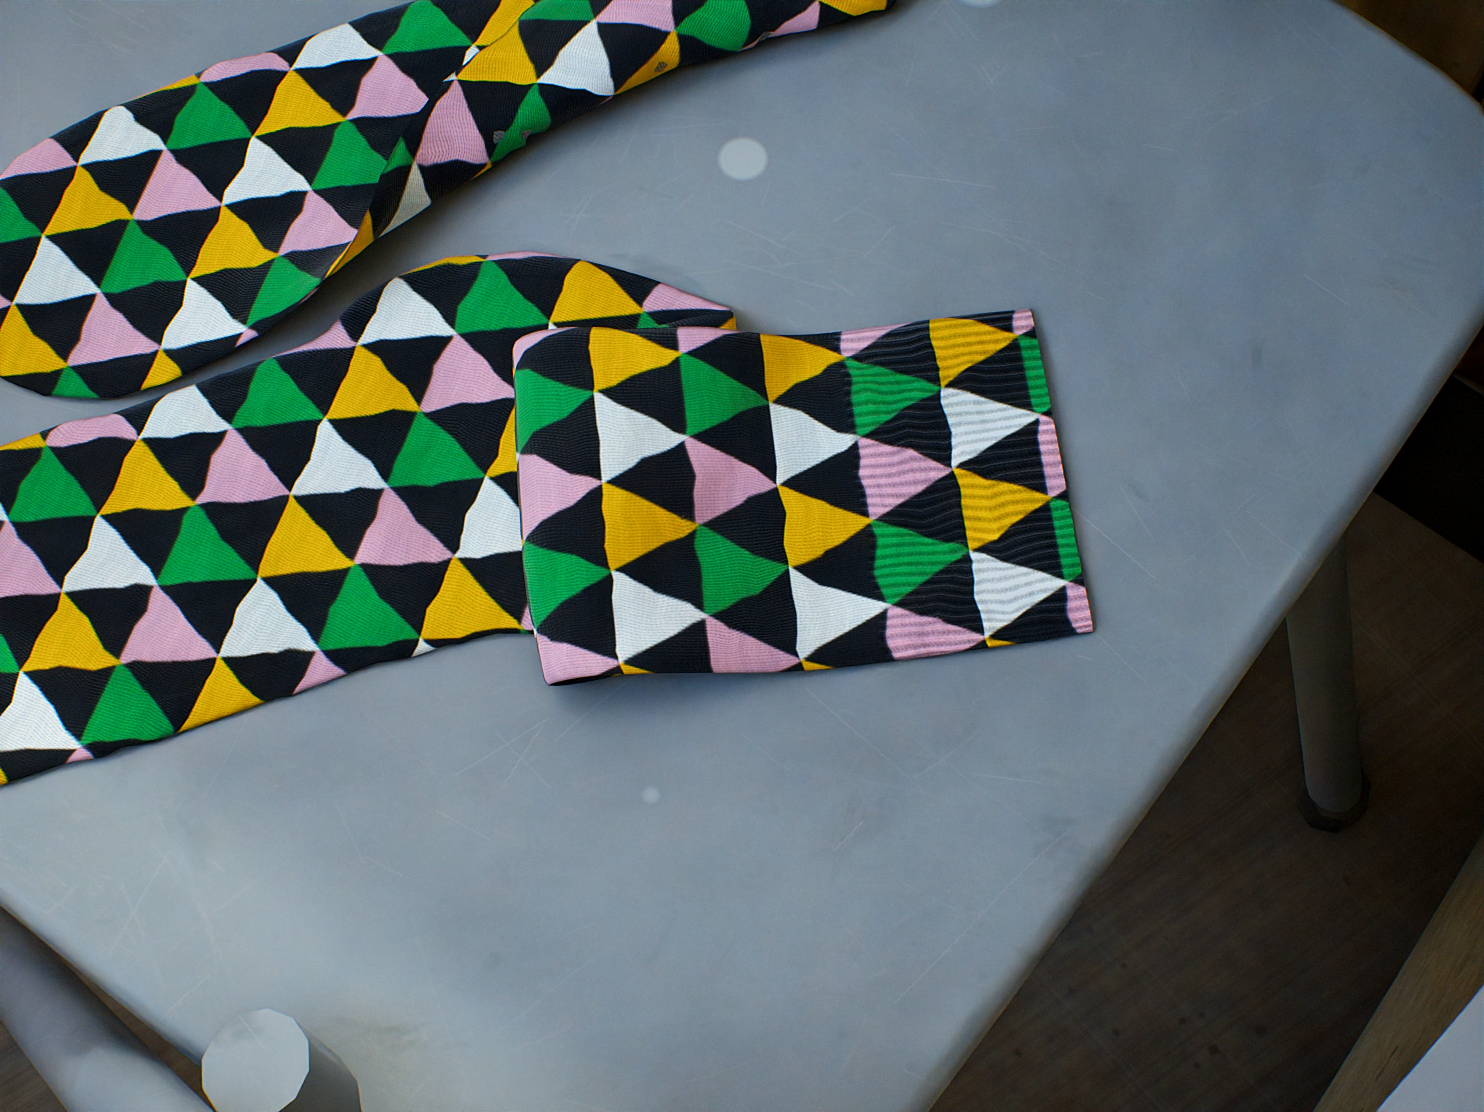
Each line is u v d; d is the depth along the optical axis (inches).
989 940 17.04
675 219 19.09
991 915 17.11
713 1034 16.82
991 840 17.30
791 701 17.68
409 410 18.42
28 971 20.66
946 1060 16.77
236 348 18.72
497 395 18.46
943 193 19.17
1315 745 32.98
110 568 17.98
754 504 17.92
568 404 17.82
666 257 18.97
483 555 18.00
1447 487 35.74
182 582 17.93
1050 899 17.15
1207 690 17.71
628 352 18.04
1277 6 19.82
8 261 18.92
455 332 18.65
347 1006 16.89
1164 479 18.29
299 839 17.33
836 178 19.22
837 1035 16.81
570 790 17.45
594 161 19.29
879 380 18.49
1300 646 30.47
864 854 17.27
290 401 18.46
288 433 18.36
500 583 17.92
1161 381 18.58
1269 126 19.40
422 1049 16.78
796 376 18.45
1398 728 36.09
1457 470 35.11
